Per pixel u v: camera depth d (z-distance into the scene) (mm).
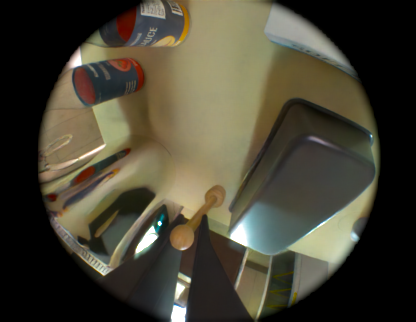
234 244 640
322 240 271
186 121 245
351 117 148
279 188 162
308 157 130
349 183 125
